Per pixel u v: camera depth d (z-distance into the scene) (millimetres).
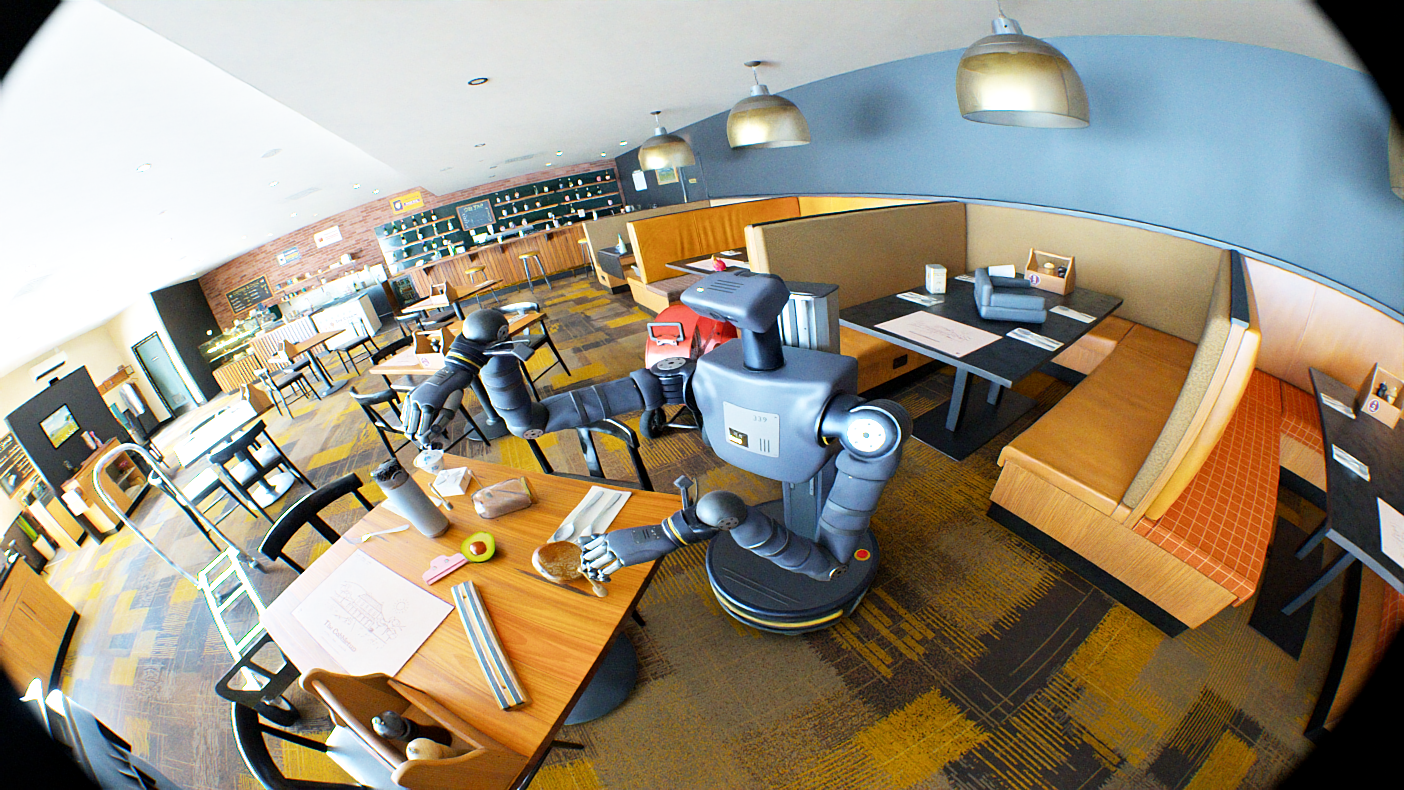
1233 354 451
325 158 3026
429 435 509
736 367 796
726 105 4251
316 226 6647
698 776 693
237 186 2396
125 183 917
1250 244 887
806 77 3035
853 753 688
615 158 8766
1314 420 554
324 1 516
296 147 2326
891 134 2894
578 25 1414
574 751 788
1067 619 860
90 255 1208
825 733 775
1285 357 809
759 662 1059
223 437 1703
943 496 1558
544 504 951
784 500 1211
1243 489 605
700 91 3367
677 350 2012
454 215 7974
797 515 1196
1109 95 1217
